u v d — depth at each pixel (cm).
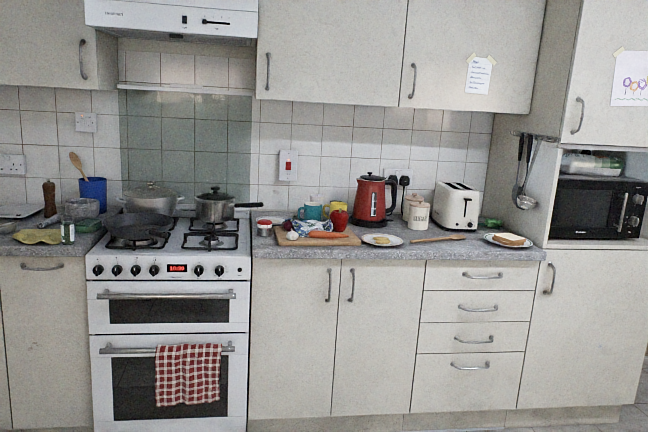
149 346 191.8
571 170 223.6
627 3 190.6
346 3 199.7
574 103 196.9
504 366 221.0
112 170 232.9
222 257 188.4
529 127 221.8
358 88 208.2
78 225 194.4
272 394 207.6
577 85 195.4
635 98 200.0
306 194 249.0
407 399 217.7
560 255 212.0
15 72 188.4
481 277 204.1
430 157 253.8
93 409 194.5
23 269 177.3
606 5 189.6
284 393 208.3
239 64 230.1
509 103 219.2
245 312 194.3
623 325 225.1
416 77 210.7
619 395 234.0
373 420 225.4
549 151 206.8
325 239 199.3
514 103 219.5
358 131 245.4
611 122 201.1
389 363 212.2
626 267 218.1
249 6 181.8
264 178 244.1
